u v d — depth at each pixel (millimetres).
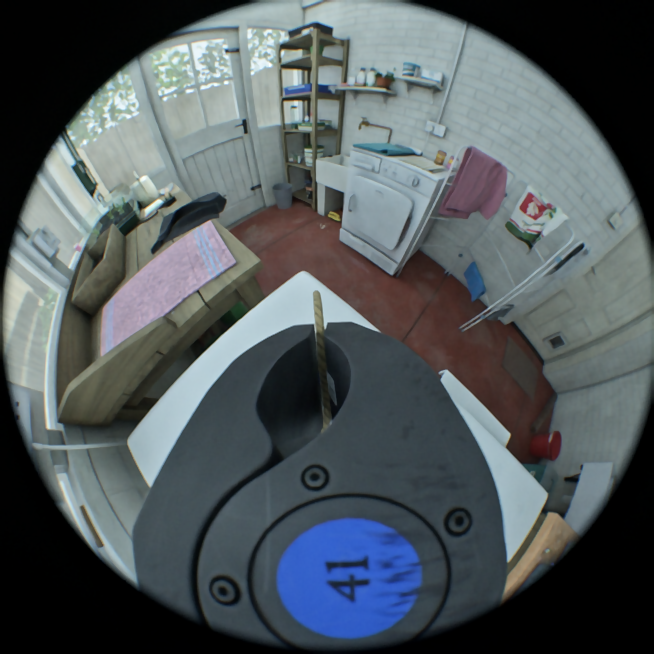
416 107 582
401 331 1184
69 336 119
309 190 1582
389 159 702
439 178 624
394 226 1002
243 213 1633
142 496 110
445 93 381
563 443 516
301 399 74
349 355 54
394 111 694
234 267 277
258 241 1506
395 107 661
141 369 188
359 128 906
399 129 804
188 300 246
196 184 1013
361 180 897
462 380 1043
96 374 109
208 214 356
